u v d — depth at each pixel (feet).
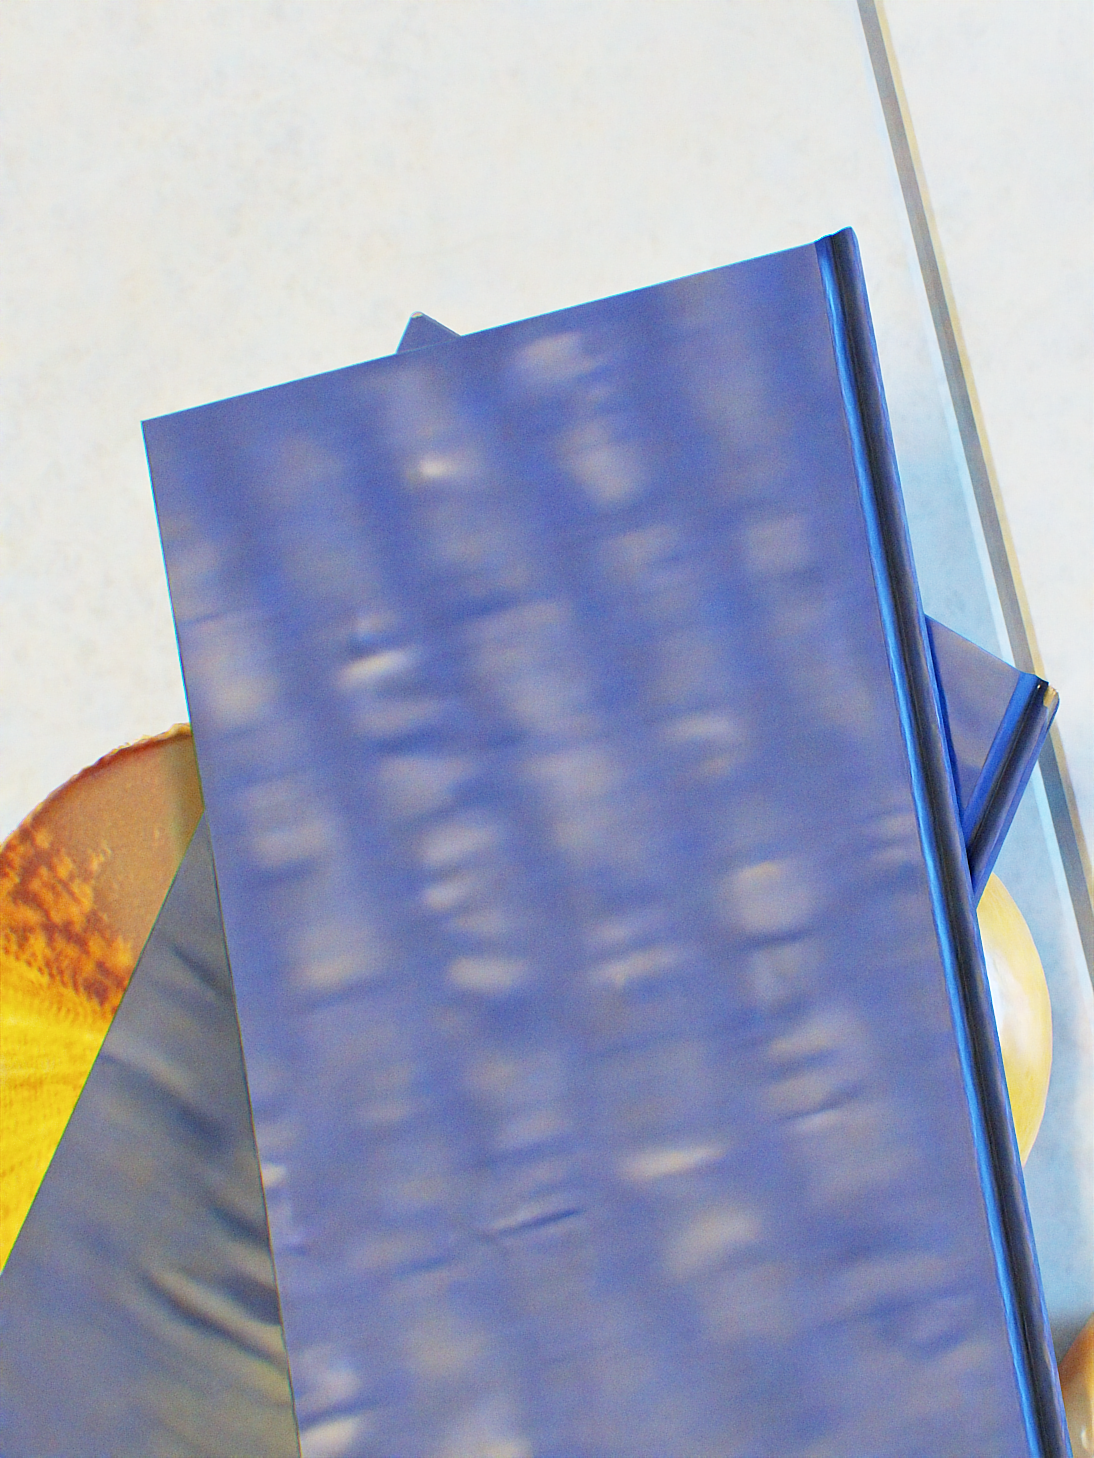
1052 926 2.716
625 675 2.422
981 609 2.796
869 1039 2.387
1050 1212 2.647
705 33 2.954
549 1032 2.395
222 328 2.871
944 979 2.390
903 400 2.852
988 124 2.928
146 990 2.444
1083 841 2.737
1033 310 2.876
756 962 2.396
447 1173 2.386
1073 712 2.769
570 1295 2.374
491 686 2.424
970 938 2.393
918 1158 2.376
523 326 2.453
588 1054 2.392
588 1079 2.390
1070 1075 2.680
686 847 2.407
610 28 2.956
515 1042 2.395
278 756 2.424
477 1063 2.394
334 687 2.428
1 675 2.779
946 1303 2.364
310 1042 2.400
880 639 2.419
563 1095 2.390
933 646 2.453
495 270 2.887
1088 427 2.844
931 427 2.844
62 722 2.767
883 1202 2.374
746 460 2.437
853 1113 2.381
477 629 2.429
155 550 2.812
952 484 2.829
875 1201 2.374
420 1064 2.395
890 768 2.408
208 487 2.447
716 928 2.399
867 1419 2.357
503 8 2.962
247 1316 2.415
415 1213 2.384
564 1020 2.395
